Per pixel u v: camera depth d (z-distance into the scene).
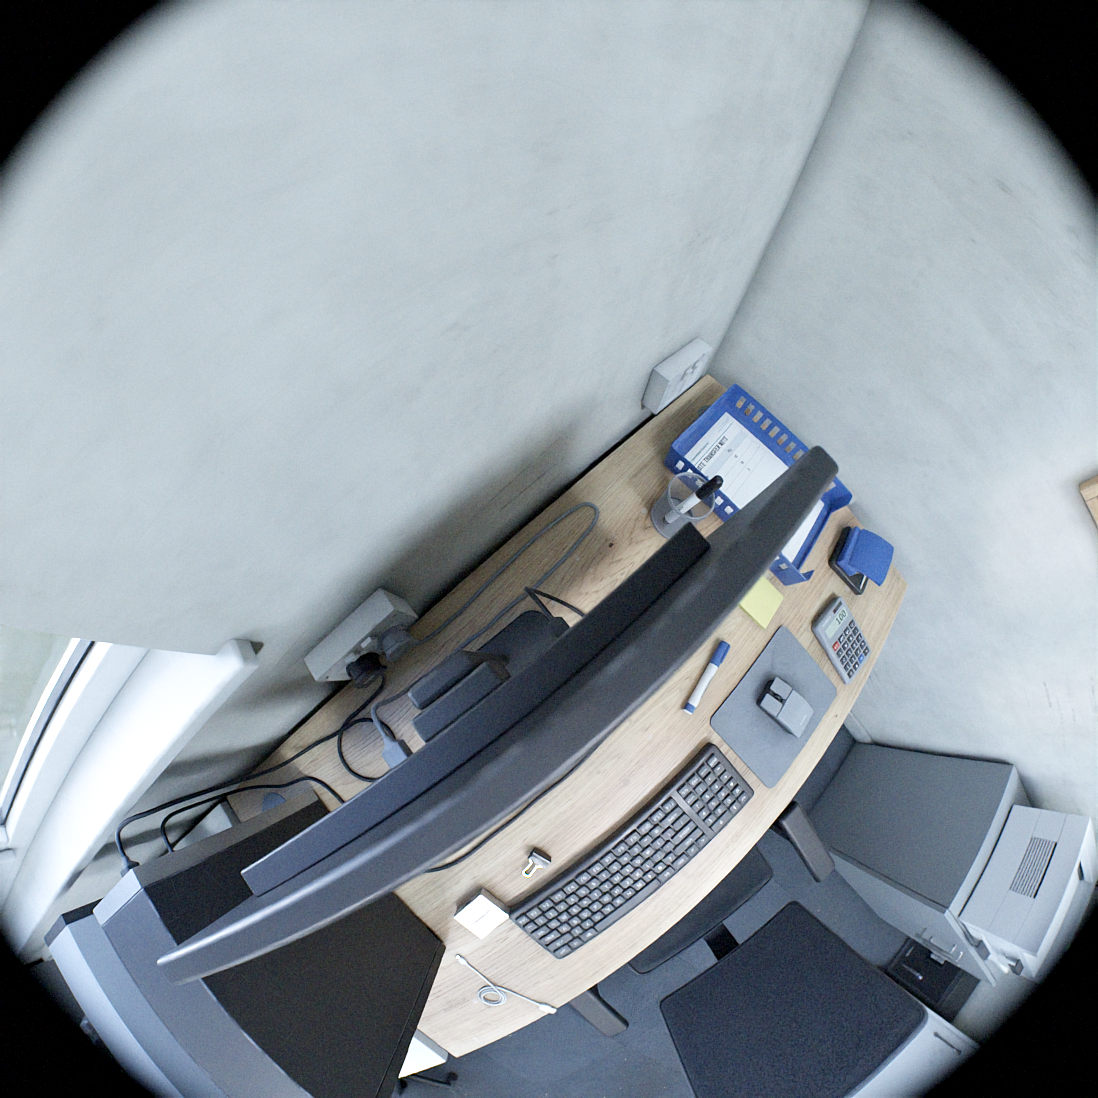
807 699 0.500
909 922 0.486
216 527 0.181
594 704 0.125
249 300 0.112
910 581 0.583
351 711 0.512
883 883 0.526
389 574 0.414
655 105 0.139
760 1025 0.269
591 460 0.654
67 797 0.176
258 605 0.263
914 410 0.401
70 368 0.062
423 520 0.384
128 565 0.136
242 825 0.294
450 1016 0.328
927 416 0.384
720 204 0.275
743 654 0.534
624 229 0.237
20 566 0.071
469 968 0.369
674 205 0.242
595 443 0.600
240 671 0.254
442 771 0.169
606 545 0.595
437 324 0.206
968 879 0.315
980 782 0.464
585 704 0.125
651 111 0.143
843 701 0.497
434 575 0.520
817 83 0.149
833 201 0.293
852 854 0.693
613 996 0.789
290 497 0.219
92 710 0.203
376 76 0.067
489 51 0.077
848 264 0.347
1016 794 0.359
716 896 0.593
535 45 0.081
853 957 0.283
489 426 0.343
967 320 0.242
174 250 0.071
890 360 0.391
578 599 0.568
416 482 0.324
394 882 0.102
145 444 0.112
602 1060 0.652
